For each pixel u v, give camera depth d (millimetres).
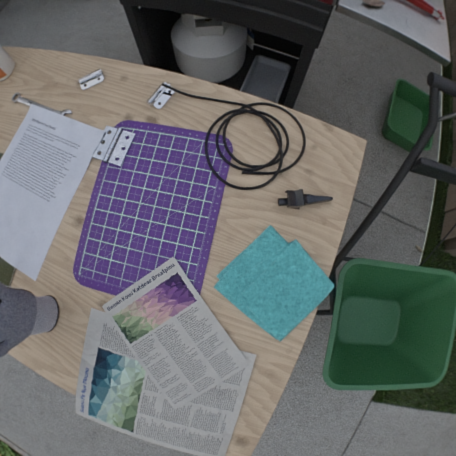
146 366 490
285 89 1372
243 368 487
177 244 518
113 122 554
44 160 545
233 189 533
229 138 547
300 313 493
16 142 553
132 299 505
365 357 908
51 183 536
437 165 526
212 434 470
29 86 574
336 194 531
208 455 465
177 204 528
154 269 513
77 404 482
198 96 554
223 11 728
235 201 530
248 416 477
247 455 465
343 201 529
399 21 581
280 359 492
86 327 501
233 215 527
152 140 545
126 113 557
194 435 470
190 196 530
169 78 567
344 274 808
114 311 504
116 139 538
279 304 498
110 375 485
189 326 498
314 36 704
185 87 563
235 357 490
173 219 524
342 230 522
